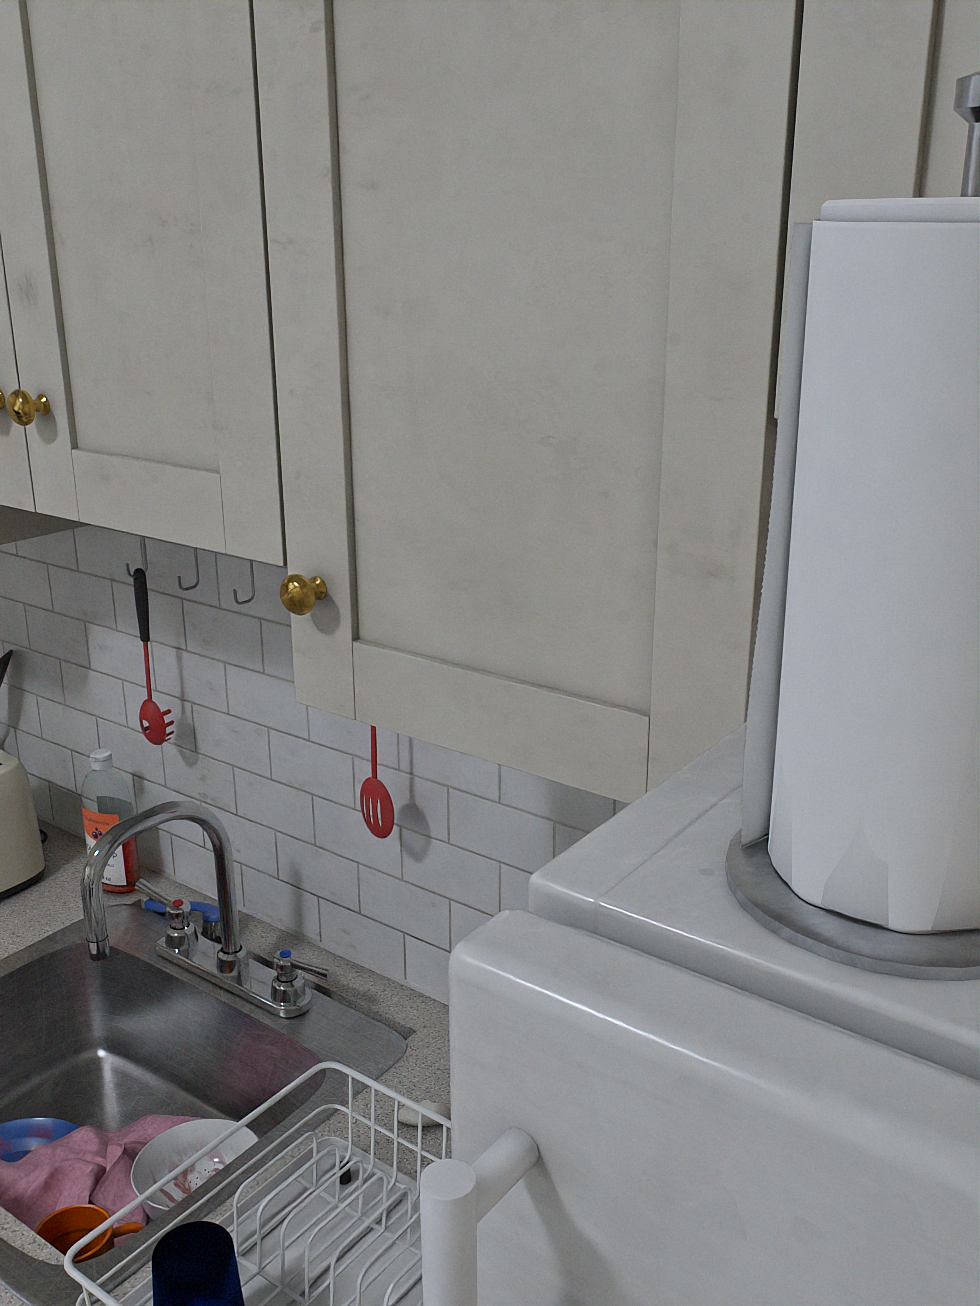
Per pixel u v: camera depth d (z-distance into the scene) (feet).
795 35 2.174
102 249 3.473
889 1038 1.540
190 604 5.330
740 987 1.657
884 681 1.534
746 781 1.825
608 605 2.767
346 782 5.033
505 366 2.758
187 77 3.099
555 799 4.381
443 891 4.862
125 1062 5.537
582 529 2.753
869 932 1.631
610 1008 1.554
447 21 2.607
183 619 5.388
